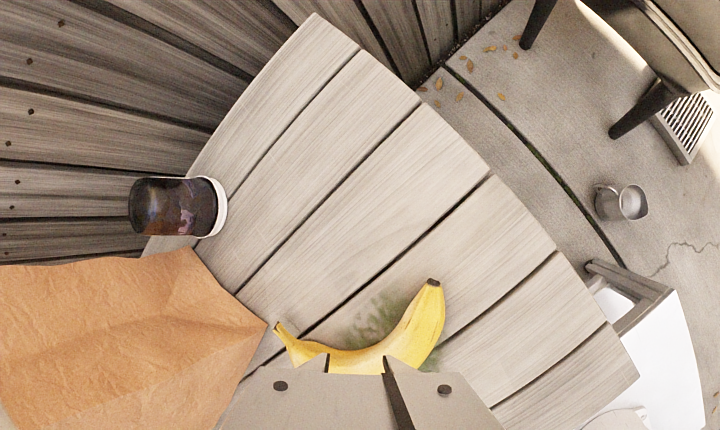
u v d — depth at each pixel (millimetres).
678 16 188
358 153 263
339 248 269
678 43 212
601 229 606
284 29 388
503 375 212
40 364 108
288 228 290
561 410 188
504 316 215
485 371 218
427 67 785
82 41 193
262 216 302
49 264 345
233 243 318
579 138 627
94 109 263
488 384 216
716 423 312
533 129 676
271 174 298
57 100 212
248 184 310
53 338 136
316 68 280
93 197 351
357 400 96
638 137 554
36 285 147
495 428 73
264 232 301
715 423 315
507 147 704
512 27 683
